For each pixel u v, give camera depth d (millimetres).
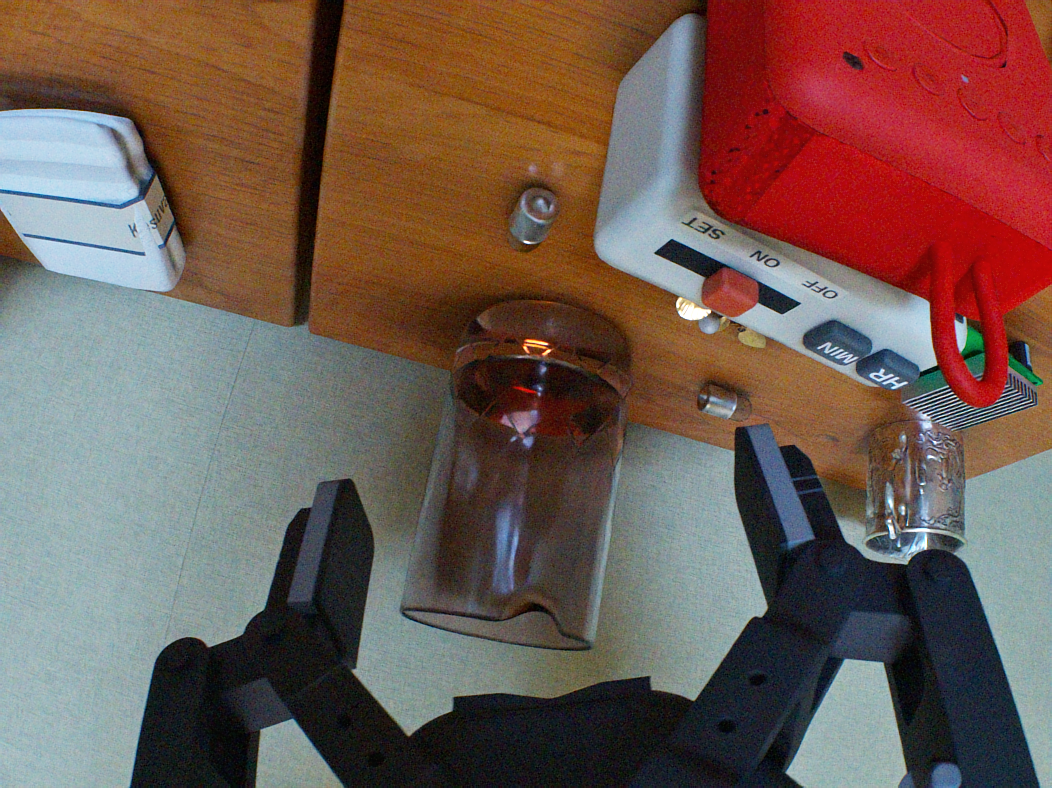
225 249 358
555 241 315
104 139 245
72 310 411
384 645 418
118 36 220
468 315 388
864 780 482
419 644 424
